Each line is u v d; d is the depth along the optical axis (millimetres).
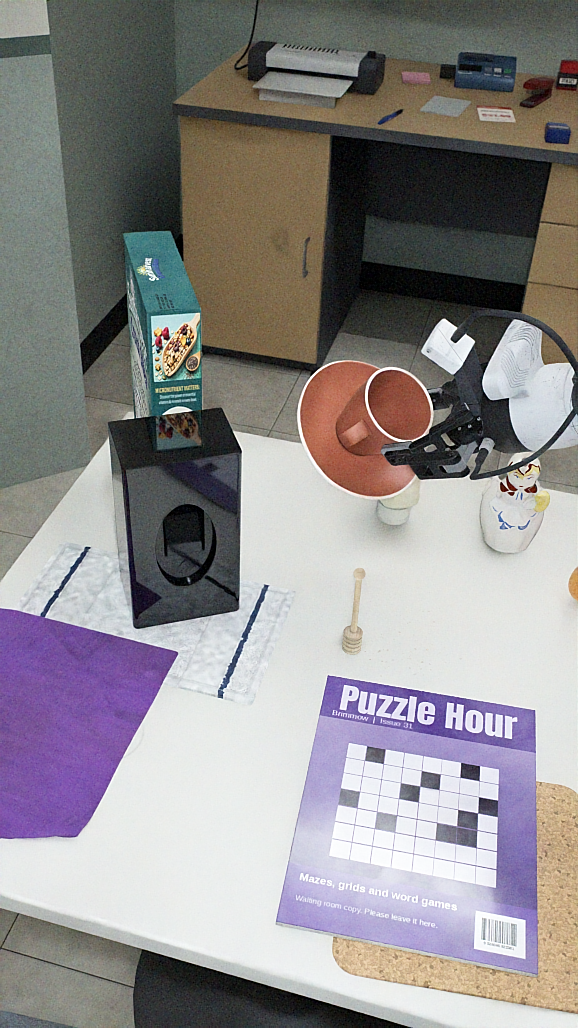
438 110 2568
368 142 3034
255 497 1267
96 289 2897
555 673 1049
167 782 923
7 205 2091
